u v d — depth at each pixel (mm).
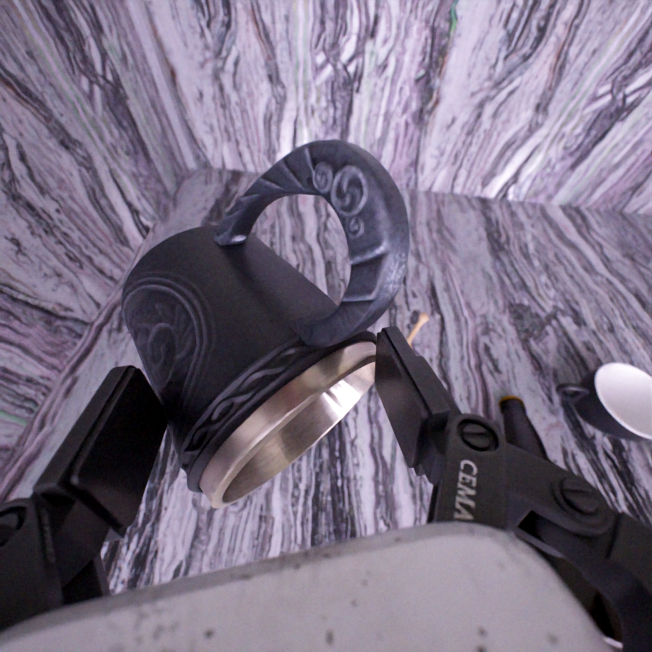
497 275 536
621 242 609
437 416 72
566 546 61
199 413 90
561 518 59
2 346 318
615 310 507
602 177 608
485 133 557
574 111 514
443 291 508
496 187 648
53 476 63
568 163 590
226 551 300
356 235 74
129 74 456
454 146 582
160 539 302
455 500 57
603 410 345
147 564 291
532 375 430
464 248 571
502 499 57
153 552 296
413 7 423
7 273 315
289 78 511
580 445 379
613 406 398
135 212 503
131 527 306
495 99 509
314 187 81
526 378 427
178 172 620
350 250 77
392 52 468
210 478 90
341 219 77
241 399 86
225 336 97
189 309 105
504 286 523
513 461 68
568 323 486
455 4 417
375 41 459
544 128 541
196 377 94
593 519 57
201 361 95
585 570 60
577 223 636
